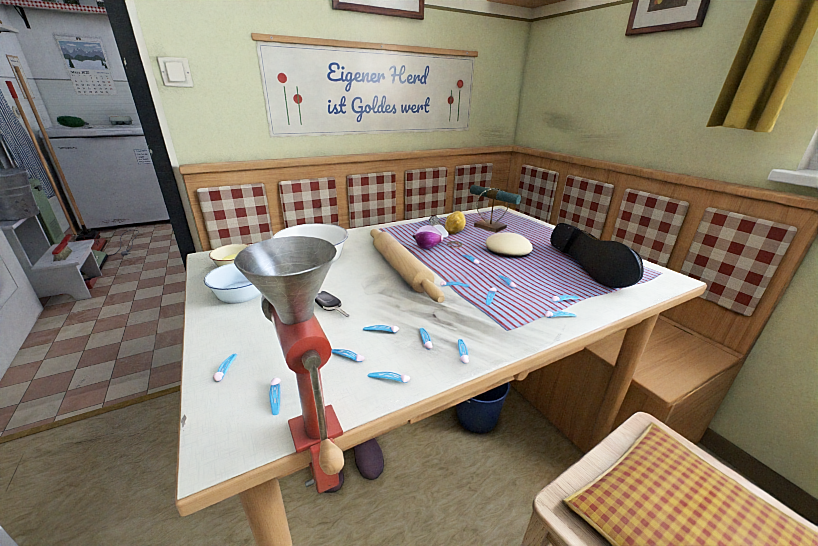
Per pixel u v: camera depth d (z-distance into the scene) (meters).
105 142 2.956
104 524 1.056
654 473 0.700
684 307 1.257
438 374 0.562
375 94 1.423
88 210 3.083
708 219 1.123
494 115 1.733
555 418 1.385
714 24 1.064
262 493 0.502
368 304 0.744
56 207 2.905
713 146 1.125
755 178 1.053
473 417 1.315
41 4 2.725
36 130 2.867
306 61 1.264
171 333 1.883
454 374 0.563
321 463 0.377
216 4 1.093
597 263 0.848
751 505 0.650
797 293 1.024
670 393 0.980
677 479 0.686
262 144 1.308
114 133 2.931
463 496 1.147
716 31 1.063
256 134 1.286
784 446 1.122
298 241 0.406
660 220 1.247
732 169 1.096
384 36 1.355
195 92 1.155
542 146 1.701
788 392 1.086
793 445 1.102
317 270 0.339
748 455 1.208
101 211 3.128
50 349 1.753
